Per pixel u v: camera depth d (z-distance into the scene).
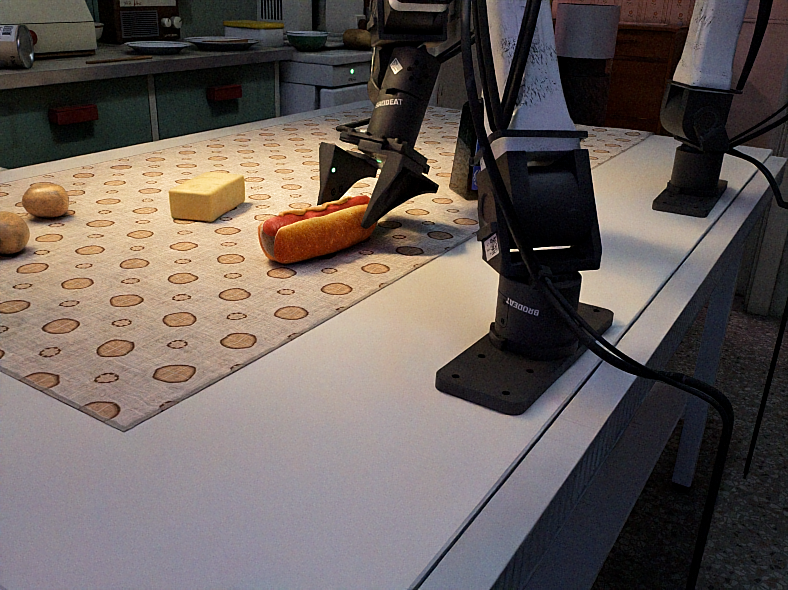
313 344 0.615
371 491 0.441
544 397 0.548
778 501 1.682
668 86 1.042
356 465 0.464
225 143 1.320
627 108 4.005
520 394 0.530
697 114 0.994
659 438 1.475
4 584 0.366
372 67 0.910
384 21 0.835
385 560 0.390
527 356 0.584
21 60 1.353
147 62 1.548
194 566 0.381
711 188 1.049
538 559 0.456
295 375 0.566
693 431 1.638
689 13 4.017
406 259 0.805
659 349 0.656
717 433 1.932
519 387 0.539
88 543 0.394
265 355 0.594
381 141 0.815
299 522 0.414
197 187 0.907
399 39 0.842
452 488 0.446
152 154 1.223
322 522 0.415
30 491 0.432
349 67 1.959
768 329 2.535
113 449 0.472
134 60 1.567
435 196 1.042
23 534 0.399
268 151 1.272
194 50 1.805
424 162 0.876
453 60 2.428
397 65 0.844
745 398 2.102
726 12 0.964
